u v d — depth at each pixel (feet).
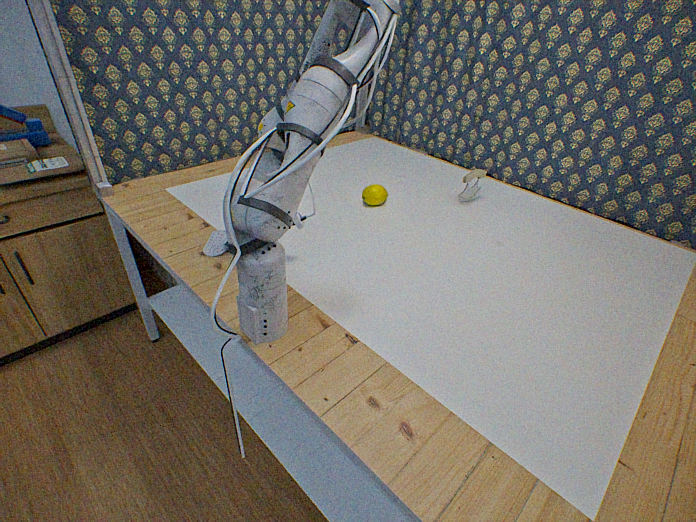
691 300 3.316
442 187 4.925
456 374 2.455
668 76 3.709
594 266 3.643
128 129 4.182
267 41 4.871
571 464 2.021
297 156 1.866
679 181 3.950
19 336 4.780
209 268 3.172
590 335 2.850
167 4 3.924
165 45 4.069
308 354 2.502
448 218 4.228
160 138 4.479
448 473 1.937
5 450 4.153
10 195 4.023
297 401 2.287
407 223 4.062
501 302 3.090
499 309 3.017
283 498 3.971
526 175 5.060
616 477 1.986
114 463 4.128
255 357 2.518
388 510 3.271
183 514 3.784
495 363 2.556
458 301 3.060
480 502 1.835
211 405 4.780
